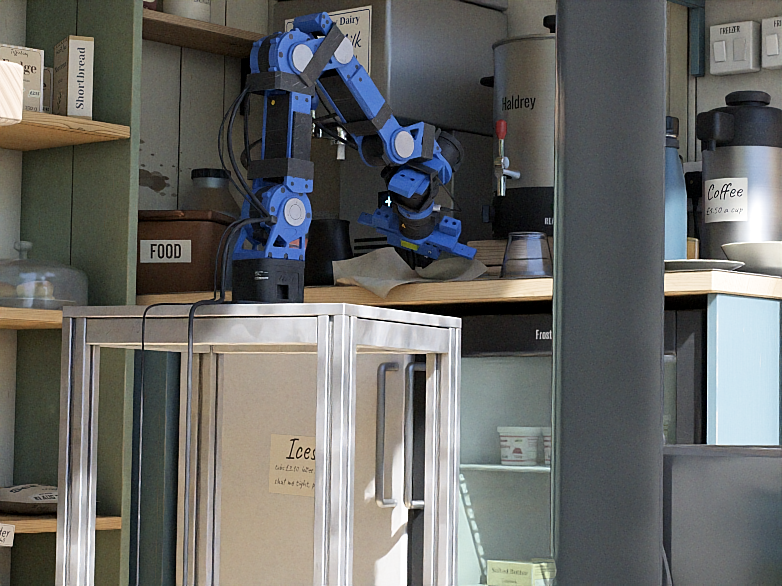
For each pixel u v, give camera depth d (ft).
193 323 8.948
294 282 9.457
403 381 10.522
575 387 2.122
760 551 1.918
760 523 1.919
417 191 10.100
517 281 9.898
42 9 12.350
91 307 9.184
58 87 11.719
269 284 9.353
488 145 12.338
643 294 2.049
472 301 10.226
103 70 11.921
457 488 9.696
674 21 11.747
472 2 12.274
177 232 11.973
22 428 12.235
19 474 12.228
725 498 1.957
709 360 9.209
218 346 10.214
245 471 11.273
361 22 11.788
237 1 13.855
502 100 11.408
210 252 11.980
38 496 11.387
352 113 9.963
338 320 8.625
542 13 12.444
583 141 2.133
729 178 10.542
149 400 11.794
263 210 9.389
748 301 9.400
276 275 9.382
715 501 1.967
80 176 12.006
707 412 9.200
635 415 2.049
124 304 11.666
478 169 12.257
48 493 11.457
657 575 2.012
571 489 2.118
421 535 10.373
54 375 12.059
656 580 2.012
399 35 11.721
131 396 11.656
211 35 13.008
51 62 12.259
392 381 10.571
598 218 2.108
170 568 11.672
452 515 9.666
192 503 10.212
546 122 11.224
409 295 10.370
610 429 2.076
